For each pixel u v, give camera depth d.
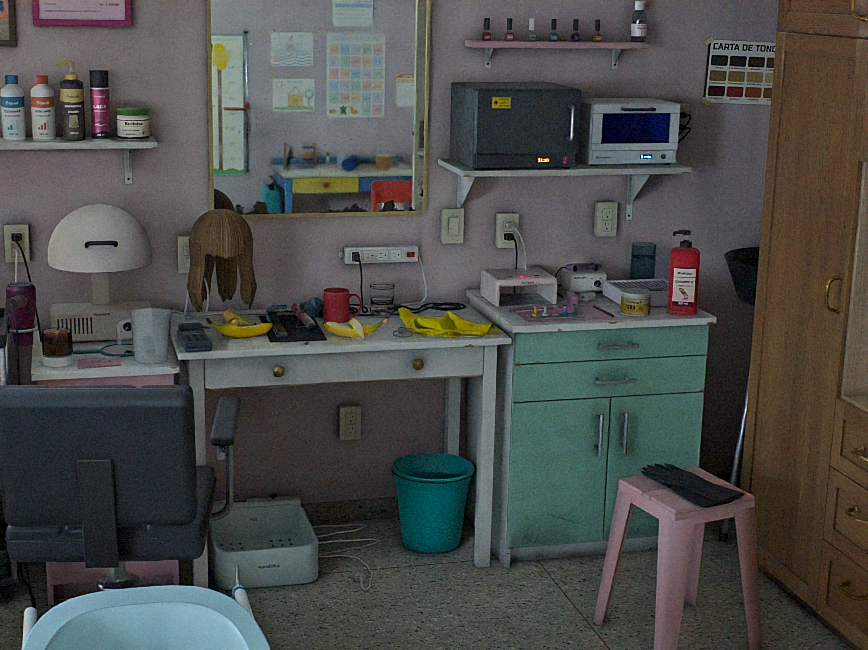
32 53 4.188
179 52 4.295
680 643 3.975
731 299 4.980
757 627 3.936
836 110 3.829
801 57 3.998
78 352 4.116
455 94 4.457
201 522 3.476
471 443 4.774
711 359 5.018
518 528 4.413
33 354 4.106
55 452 3.271
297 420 4.676
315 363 4.150
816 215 3.954
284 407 4.654
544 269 4.771
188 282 4.244
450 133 4.534
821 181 3.920
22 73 4.194
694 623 4.101
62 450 3.270
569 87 4.376
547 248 4.756
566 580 4.373
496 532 4.532
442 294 4.700
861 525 3.793
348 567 4.434
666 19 4.668
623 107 4.423
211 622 2.386
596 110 4.407
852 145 3.744
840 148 3.817
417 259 4.617
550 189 4.708
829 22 3.830
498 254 4.716
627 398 4.401
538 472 4.384
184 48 4.296
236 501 4.595
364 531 4.722
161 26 4.263
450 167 4.438
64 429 3.248
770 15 4.759
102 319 4.232
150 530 3.439
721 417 5.085
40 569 4.370
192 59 4.310
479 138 4.269
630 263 4.847
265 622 4.048
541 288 4.614
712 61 4.743
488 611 4.149
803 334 4.051
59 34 4.194
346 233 4.565
